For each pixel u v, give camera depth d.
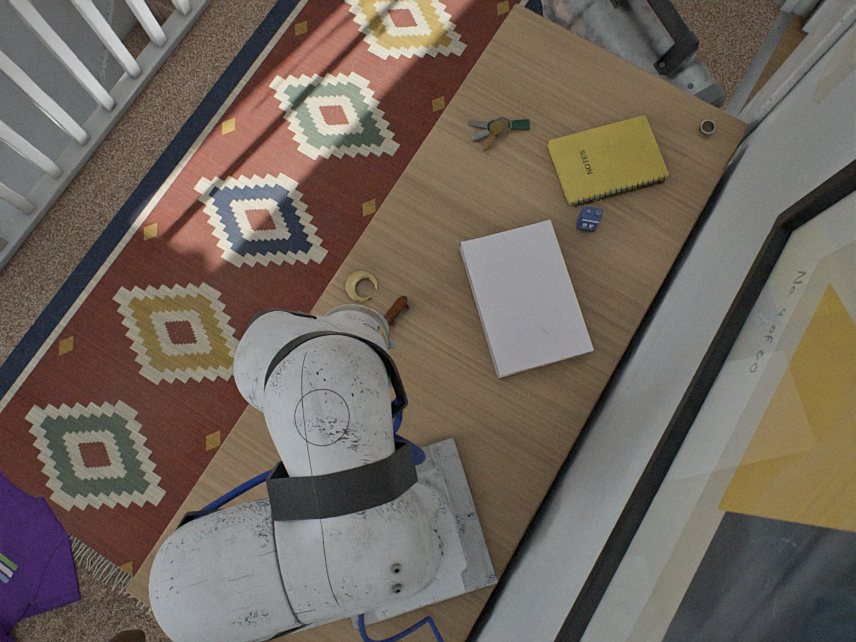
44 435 1.673
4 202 2.968
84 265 1.771
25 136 2.879
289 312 0.614
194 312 1.744
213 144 1.849
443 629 0.840
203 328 1.734
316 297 1.753
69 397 1.694
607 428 0.823
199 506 0.872
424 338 0.922
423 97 1.882
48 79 2.829
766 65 1.913
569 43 1.024
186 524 0.426
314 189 1.820
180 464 1.658
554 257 0.922
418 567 0.405
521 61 1.017
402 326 0.925
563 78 1.010
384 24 1.934
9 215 3.033
